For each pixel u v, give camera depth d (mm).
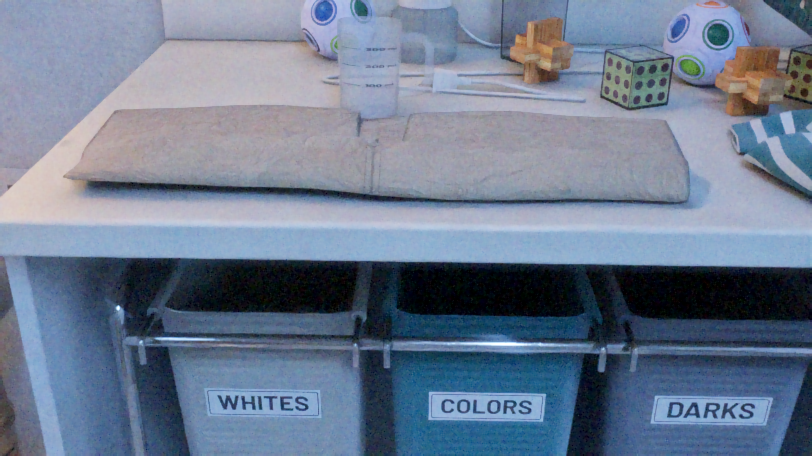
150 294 1155
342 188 760
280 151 775
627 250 736
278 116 937
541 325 943
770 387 977
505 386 984
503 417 1002
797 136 804
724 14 1040
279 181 764
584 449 1211
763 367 964
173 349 976
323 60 1185
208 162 770
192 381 989
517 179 762
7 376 1562
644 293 1306
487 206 765
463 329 948
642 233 729
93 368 955
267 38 1274
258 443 1030
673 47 1064
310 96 1042
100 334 975
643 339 952
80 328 916
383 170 762
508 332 949
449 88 1057
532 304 1274
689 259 739
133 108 997
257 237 737
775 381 973
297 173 763
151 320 931
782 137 814
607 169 767
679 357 960
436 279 1303
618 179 763
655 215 750
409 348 916
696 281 1296
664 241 732
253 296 1319
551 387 983
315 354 967
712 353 912
